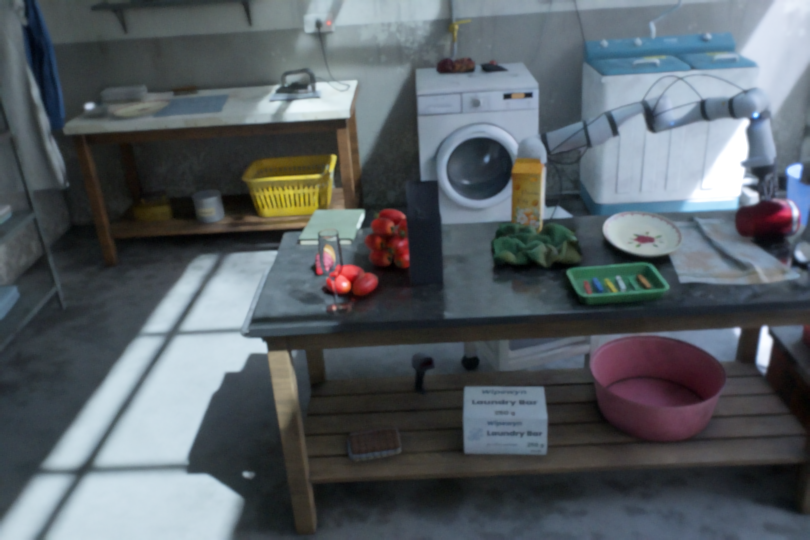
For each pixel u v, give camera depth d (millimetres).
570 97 4344
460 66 4000
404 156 4507
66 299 3794
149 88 4343
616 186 4011
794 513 2215
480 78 3882
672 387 2472
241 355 3206
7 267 3970
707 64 3759
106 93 4097
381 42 4219
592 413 2378
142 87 4177
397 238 2127
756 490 2308
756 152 2212
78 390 3042
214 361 3176
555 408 2413
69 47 4246
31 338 3454
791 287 1924
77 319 3593
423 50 4236
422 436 2329
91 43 4235
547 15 4149
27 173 3417
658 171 3975
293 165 4337
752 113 2160
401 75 4298
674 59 3911
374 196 4620
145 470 2572
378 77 4304
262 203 4302
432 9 4140
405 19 4164
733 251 2127
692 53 4036
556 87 4320
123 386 3048
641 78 3759
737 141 3899
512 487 2387
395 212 2175
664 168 3968
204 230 4042
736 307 1872
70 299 3791
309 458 2269
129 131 3797
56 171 3529
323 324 1905
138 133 3801
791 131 4420
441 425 2372
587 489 2358
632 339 2495
